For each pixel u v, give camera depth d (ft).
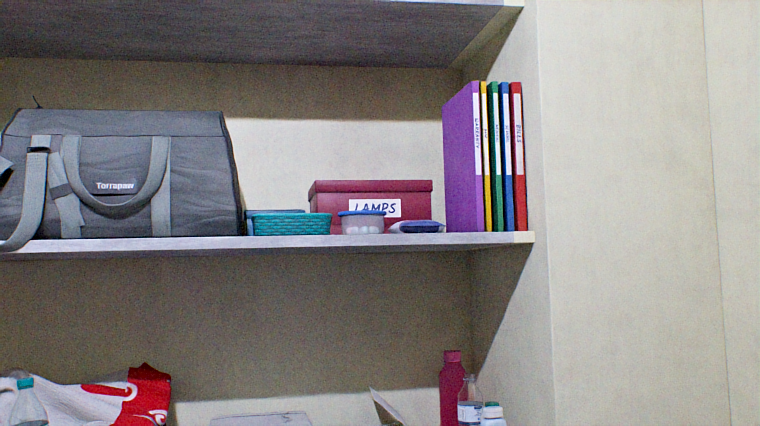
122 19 5.366
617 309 4.992
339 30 5.726
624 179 5.089
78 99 6.274
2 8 5.101
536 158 5.118
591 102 5.098
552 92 5.052
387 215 5.732
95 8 5.138
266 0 5.066
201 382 6.243
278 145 6.545
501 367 5.913
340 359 6.471
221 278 6.351
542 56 5.063
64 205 4.733
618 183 5.079
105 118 5.013
